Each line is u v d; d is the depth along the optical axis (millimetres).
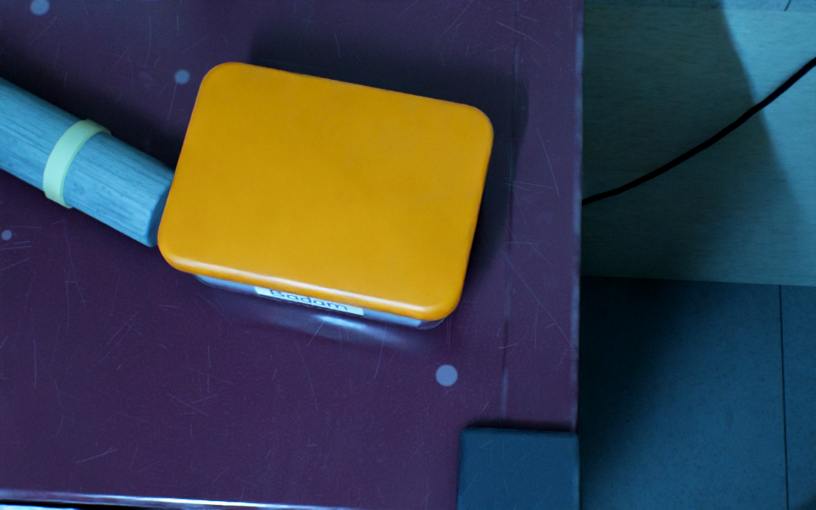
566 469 629
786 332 1990
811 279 1981
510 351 661
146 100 712
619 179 1648
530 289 671
